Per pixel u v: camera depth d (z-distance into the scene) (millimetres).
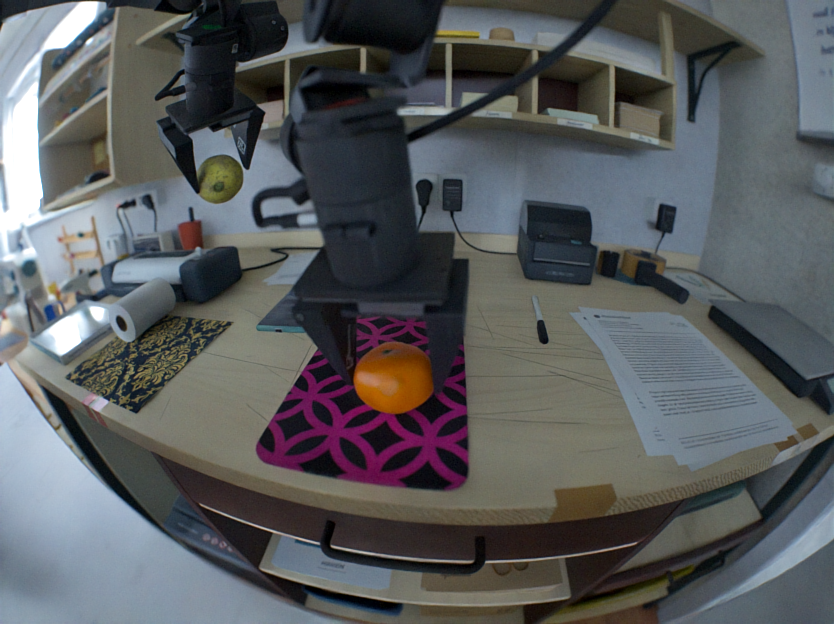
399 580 414
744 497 345
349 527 244
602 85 455
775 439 163
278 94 630
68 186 627
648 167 621
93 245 872
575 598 348
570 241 539
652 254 601
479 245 734
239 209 771
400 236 176
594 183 662
